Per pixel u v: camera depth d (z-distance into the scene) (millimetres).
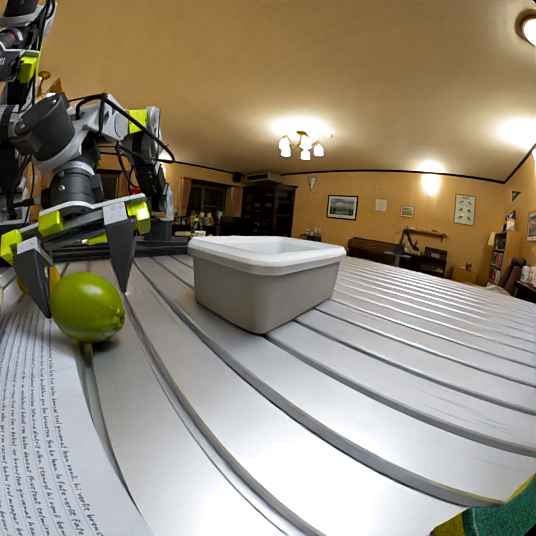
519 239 1405
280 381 141
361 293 368
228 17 803
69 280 125
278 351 180
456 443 64
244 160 4730
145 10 609
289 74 1469
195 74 1496
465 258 2778
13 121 158
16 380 71
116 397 100
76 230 159
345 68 1235
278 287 202
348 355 176
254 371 150
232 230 5617
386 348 186
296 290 231
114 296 146
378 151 2930
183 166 5106
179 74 1469
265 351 178
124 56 1038
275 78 1558
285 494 59
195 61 1294
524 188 1244
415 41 669
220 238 302
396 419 98
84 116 152
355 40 880
